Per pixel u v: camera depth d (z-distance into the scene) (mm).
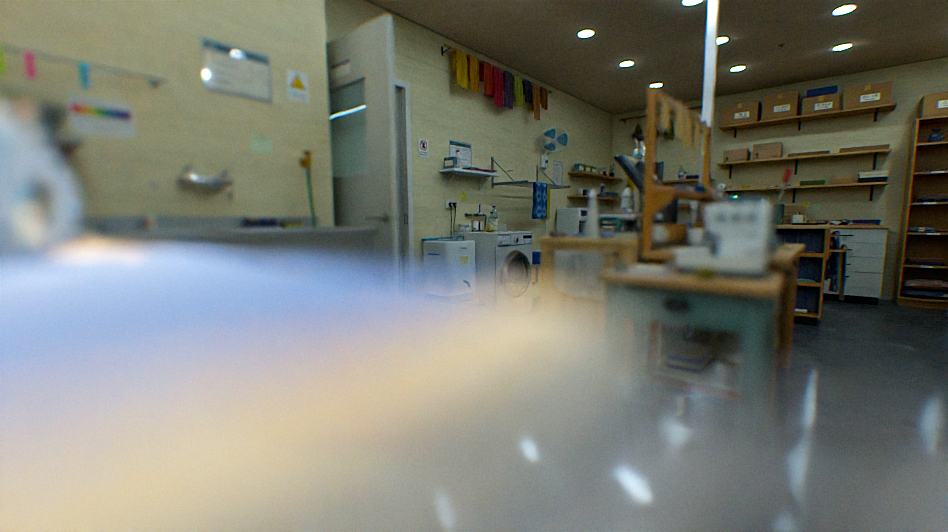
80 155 1708
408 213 3714
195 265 589
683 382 2048
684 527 106
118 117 1788
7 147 667
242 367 173
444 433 128
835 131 5104
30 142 694
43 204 1638
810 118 5139
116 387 153
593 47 4182
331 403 144
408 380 156
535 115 4917
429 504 106
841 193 5120
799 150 5343
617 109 6539
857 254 4661
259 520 91
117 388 152
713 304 1508
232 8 2088
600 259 2170
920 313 4224
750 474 138
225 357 186
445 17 3545
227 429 127
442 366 180
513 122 4813
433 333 233
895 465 132
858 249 4652
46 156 711
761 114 5336
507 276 3875
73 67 1675
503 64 4594
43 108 1456
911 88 4663
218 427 128
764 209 1521
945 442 1798
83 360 184
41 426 129
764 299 1404
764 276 1602
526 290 4222
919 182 4674
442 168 4004
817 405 2163
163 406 143
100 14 1724
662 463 134
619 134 6805
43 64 1612
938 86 4532
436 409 144
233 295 345
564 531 105
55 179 721
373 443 122
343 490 101
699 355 2080
